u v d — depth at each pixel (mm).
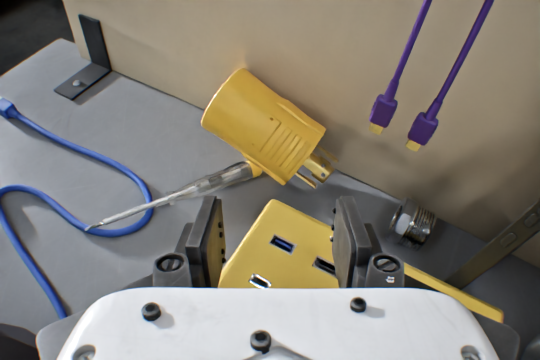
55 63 351
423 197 272
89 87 330
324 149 261
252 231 216
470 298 203
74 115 307
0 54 1517
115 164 272
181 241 136
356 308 77
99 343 69
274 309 79
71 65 351
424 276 209
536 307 240
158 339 71
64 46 371
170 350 68
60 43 374
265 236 215
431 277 209
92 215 249
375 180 285
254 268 202
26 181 259
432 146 234
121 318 76
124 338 71
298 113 248
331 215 272
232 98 235
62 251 229
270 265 204
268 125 238
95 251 233
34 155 275
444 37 179
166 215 256
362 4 188
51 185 260
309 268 205
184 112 322
